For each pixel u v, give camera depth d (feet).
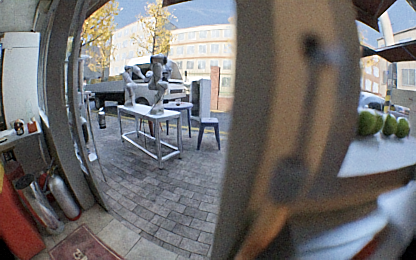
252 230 0.311
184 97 15.303
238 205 0.471
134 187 3.674
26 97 1.694
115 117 12.141
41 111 3.084
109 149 5.823
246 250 0.311
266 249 0.462
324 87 0.309
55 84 1.577
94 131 7.859
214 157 6.181
